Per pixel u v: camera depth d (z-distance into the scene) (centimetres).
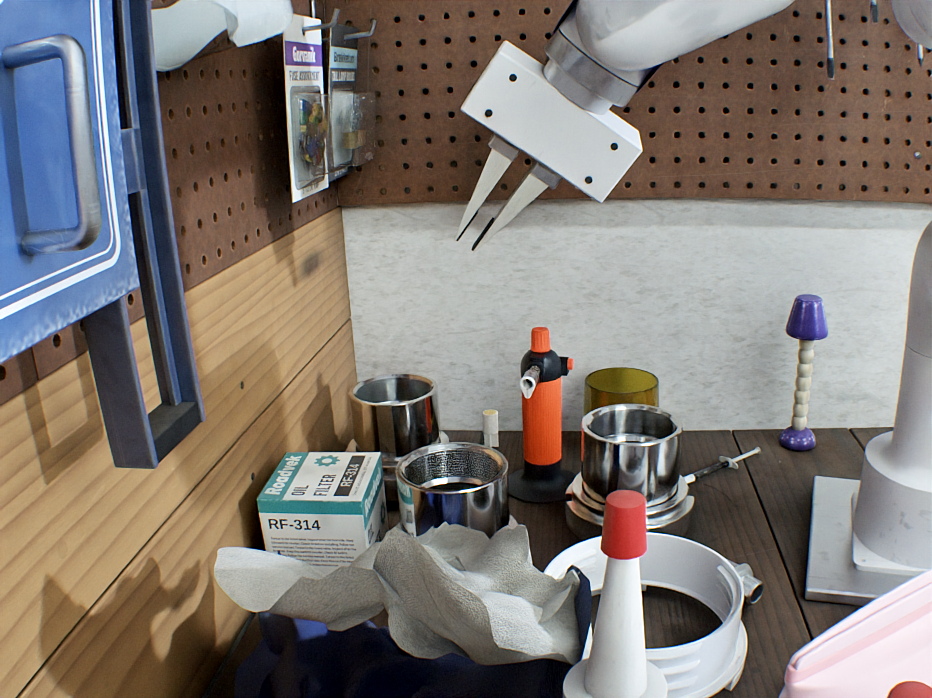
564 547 67.8
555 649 34.8
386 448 73.6
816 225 80.5
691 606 58.4
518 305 87.7
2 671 30.1
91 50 23.5
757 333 85.2
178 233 49.2
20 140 20.3
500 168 63.8
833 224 80.2
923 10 42.6
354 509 57.7
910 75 71.6
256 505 61.9
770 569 61.9
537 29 75.8
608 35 49.9
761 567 62.3
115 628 40.4
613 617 22.3
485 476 63.5
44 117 21.3
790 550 64.2
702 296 84.7
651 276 84.8
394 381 80.0
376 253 87.8
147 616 44.1
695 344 86.5
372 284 89.0
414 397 80.1
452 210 85.3
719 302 84.7
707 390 88.0
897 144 74.2
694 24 48.3
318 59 66.2
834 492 70.4
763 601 57.9
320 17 76.5
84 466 38.6
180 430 37.2
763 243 82.0
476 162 83.3
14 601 31.8
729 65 74.4
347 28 74.1
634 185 79.5
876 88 72.7
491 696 41.5
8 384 32.4
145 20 33.3
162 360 37.9
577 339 88.0
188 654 48.8
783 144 76.1
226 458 56.6
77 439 38.1
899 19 50.3
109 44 24.6
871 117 73.7
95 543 39.2
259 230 62.9
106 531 40.4
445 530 48.8
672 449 63.0
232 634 56.0
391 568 34.3
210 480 53.9
